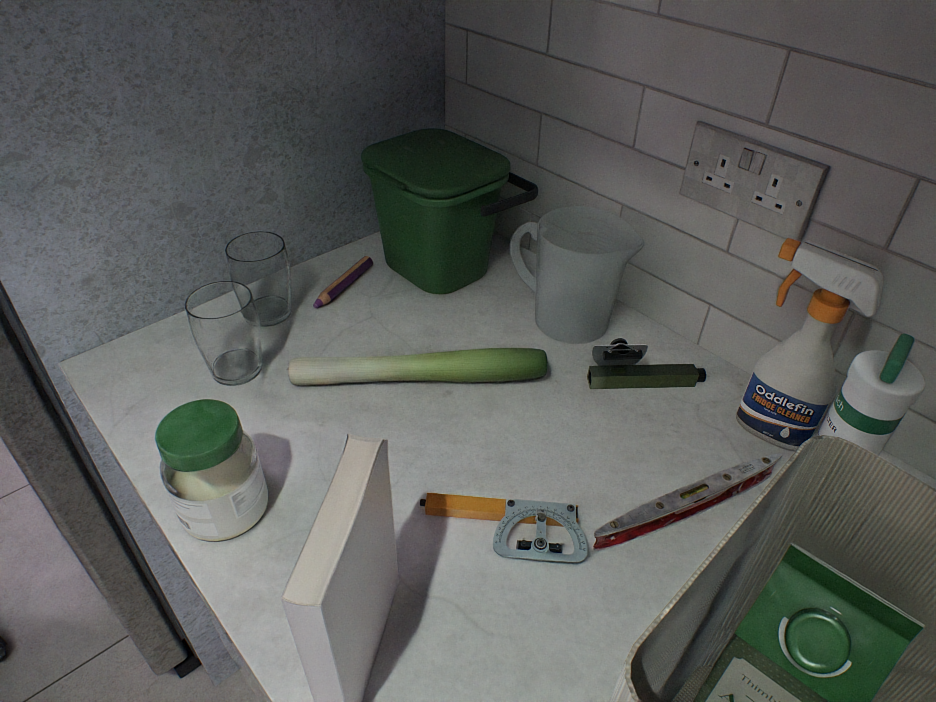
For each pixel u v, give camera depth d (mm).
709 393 773
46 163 679
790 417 677
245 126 811
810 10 580
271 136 842
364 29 856
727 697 380
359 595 444
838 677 323
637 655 278
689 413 747
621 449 703
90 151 703
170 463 545
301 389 765
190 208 815
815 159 633
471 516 628
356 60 871
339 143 918
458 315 880
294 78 824
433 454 693
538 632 546
